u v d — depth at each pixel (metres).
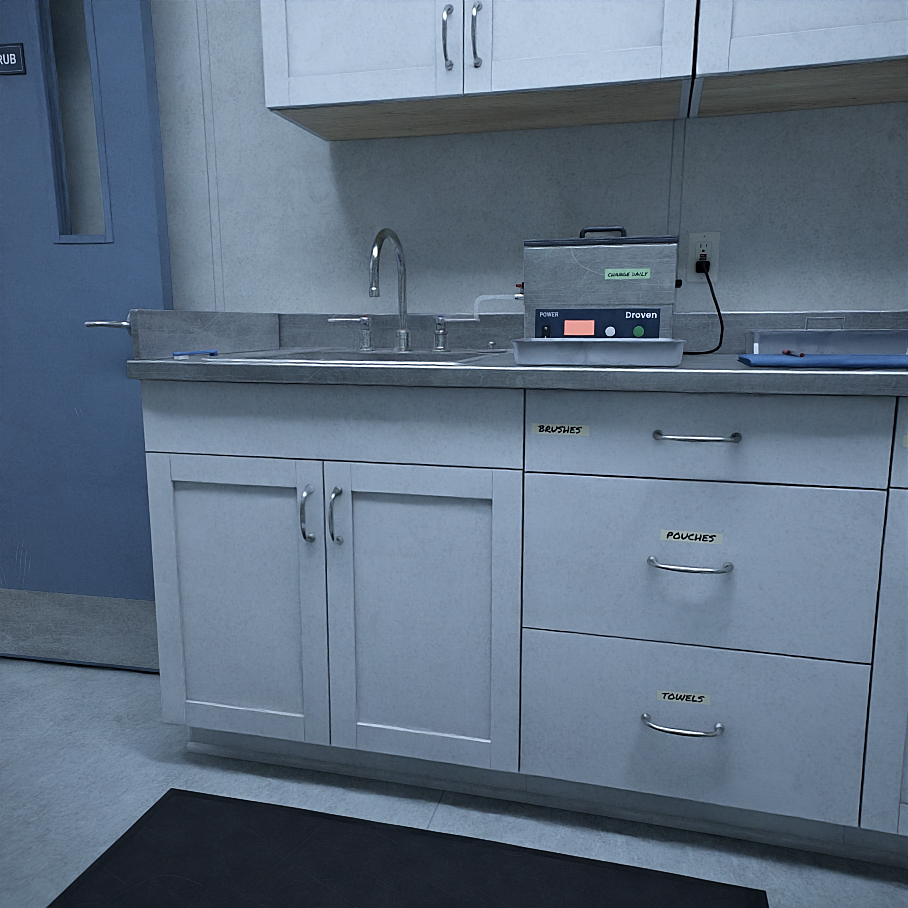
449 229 1.988
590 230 1.706
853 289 1.782
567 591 1.446
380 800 1.639
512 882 1.390
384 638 1.567
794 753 1.391
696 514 1.363
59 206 2.053
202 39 2.069
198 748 1.821
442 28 1.561
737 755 1.417
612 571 1.418
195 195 2.148
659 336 1.616
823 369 1.277
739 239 1.823
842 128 1.736
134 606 2.188
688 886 1.386
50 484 2.186
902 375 1.216
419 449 1.472
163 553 1.656
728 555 1.361
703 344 1.863
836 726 1.365
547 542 1.440
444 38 1.563
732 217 1.819
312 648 1.604
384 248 2.039
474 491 1.459
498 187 1.940
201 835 1.519
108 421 2.109
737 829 1.532
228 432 1.569
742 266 1.831
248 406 1.548
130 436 2.101
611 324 1.634
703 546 1.369
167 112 2.128
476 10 1.547
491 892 1.367
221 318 1.851
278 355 1.840
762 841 1.518
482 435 1.437
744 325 1.833
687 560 1.381
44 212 2.046
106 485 2.144
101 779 1.723
